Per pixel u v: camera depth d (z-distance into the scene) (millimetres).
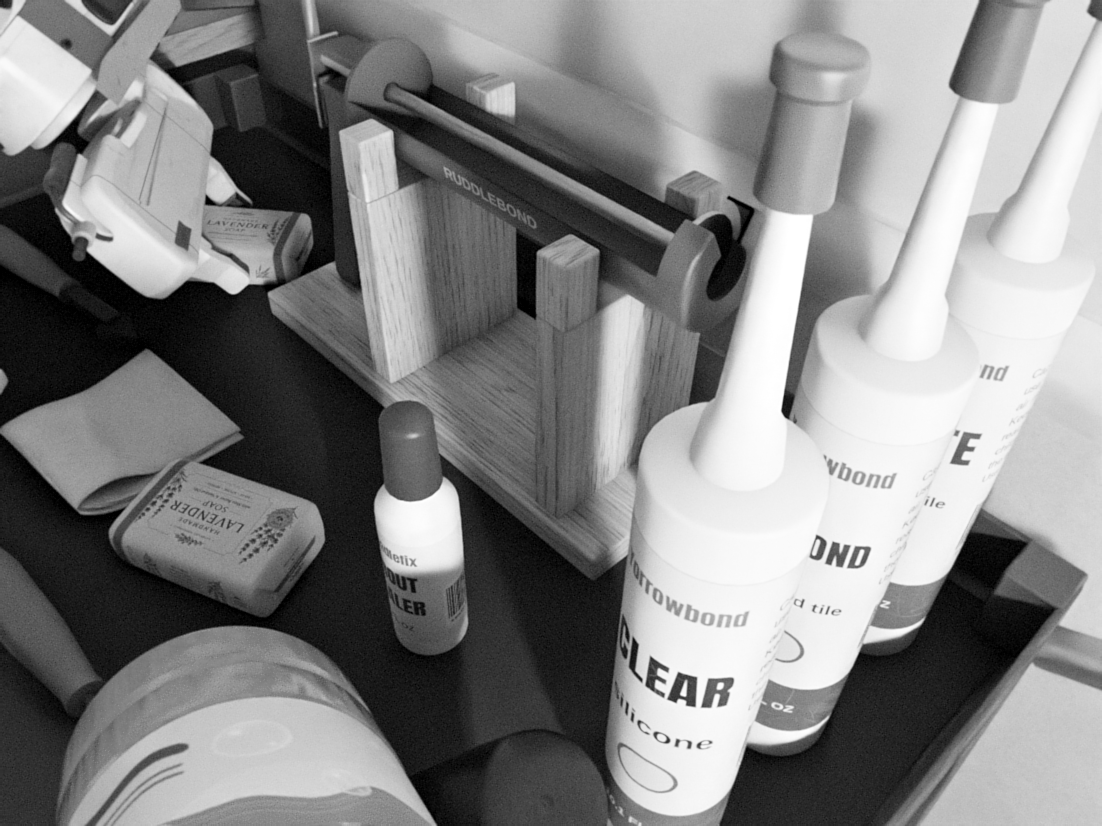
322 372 589
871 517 300
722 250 399
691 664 269
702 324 392
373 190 471
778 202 185
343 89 521
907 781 405
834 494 299
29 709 422
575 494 483
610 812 364
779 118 177
